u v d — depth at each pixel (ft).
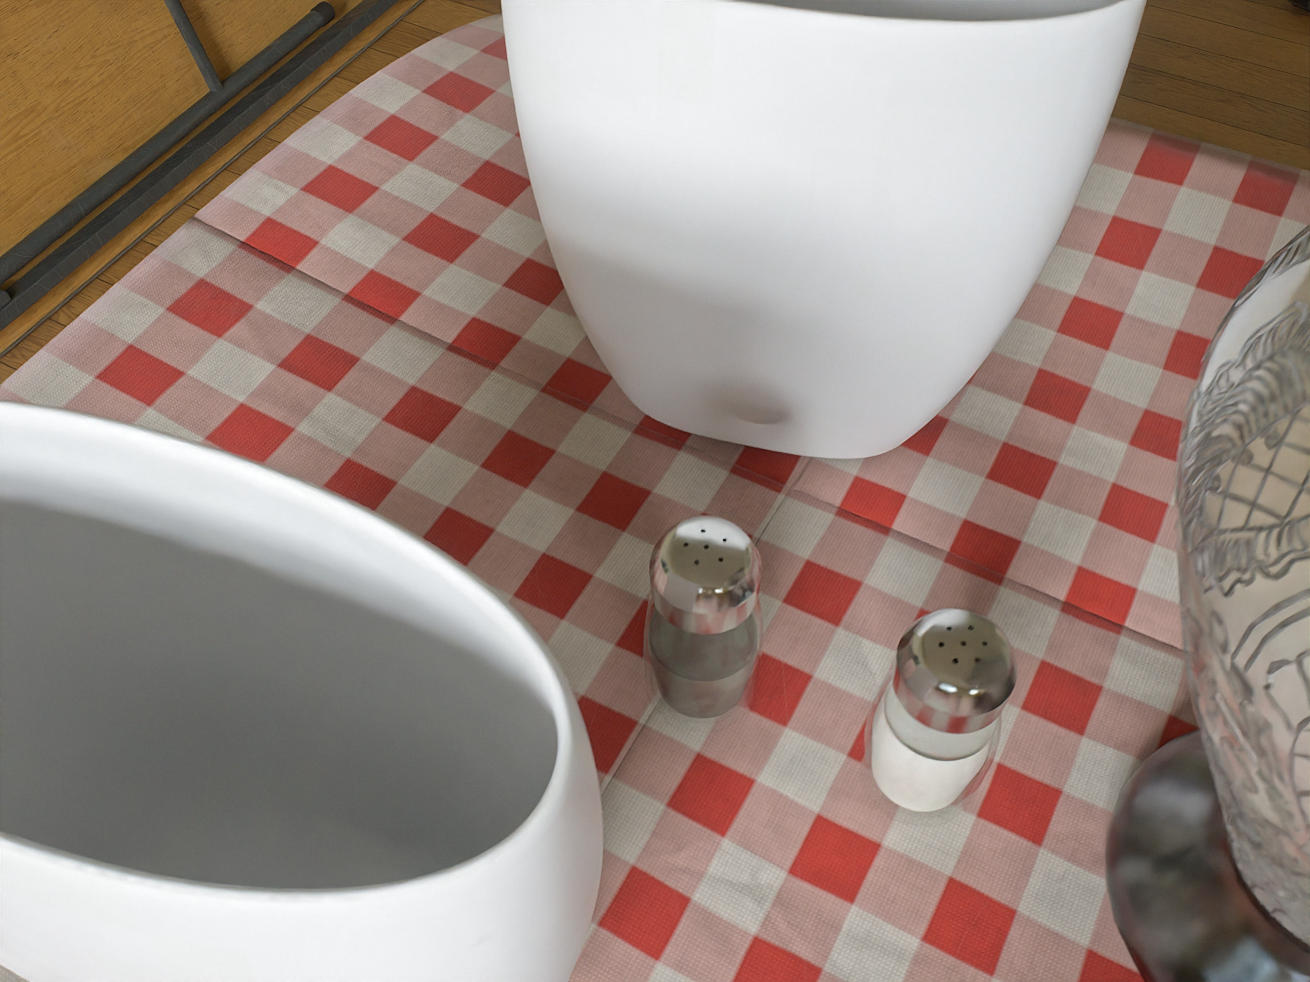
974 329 1.396
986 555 1.563
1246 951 1.167
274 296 1.817
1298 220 1.871
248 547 0.939
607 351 1.582
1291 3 6.468
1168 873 1.230
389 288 1.843
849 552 1.569
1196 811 1.250
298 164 1.975
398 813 1.251
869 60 1.142
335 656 1.057
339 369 1.749
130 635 1.136
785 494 1.625
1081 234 1.890
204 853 1.308
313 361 1.754
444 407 1.719
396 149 2.014
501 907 0.686
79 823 1.223
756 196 1.275
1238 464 0.743
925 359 1.427
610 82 1.240
